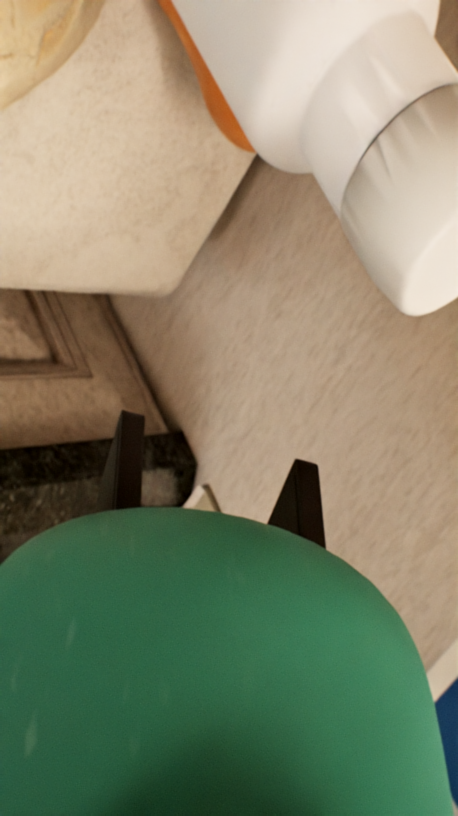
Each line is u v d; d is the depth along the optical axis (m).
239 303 0.726
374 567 0.653
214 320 0.743
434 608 0.623
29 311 0.769
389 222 0.277
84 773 0.112
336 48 0.289
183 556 0.131
